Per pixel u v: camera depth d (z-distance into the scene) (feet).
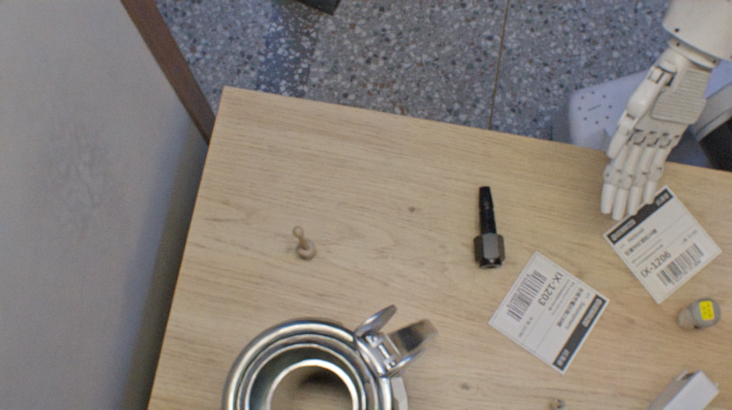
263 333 2.456
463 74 6.592
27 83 2.109
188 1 6.764
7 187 2.097
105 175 2.749
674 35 2.655
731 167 4.207
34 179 2.240
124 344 3.225
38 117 2.202
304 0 6.664
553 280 3.198
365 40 6.669
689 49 2.610
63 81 2.315
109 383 3.120
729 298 3.181
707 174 3.306
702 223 3.256
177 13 6.738
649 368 3.116
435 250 3.234
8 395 2.285
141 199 3.149
